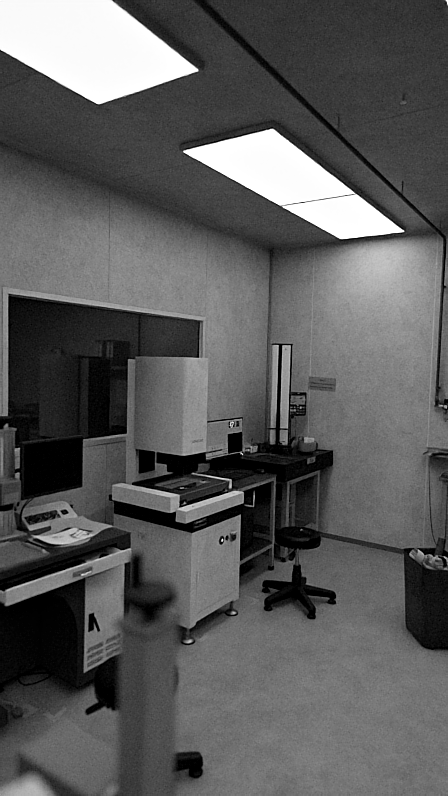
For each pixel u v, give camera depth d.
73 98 2.560
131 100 2.561
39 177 3.243
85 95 2.457
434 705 2.765
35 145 3.132
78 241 3.510
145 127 2.847
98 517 3.784
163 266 4.217
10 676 2.799
